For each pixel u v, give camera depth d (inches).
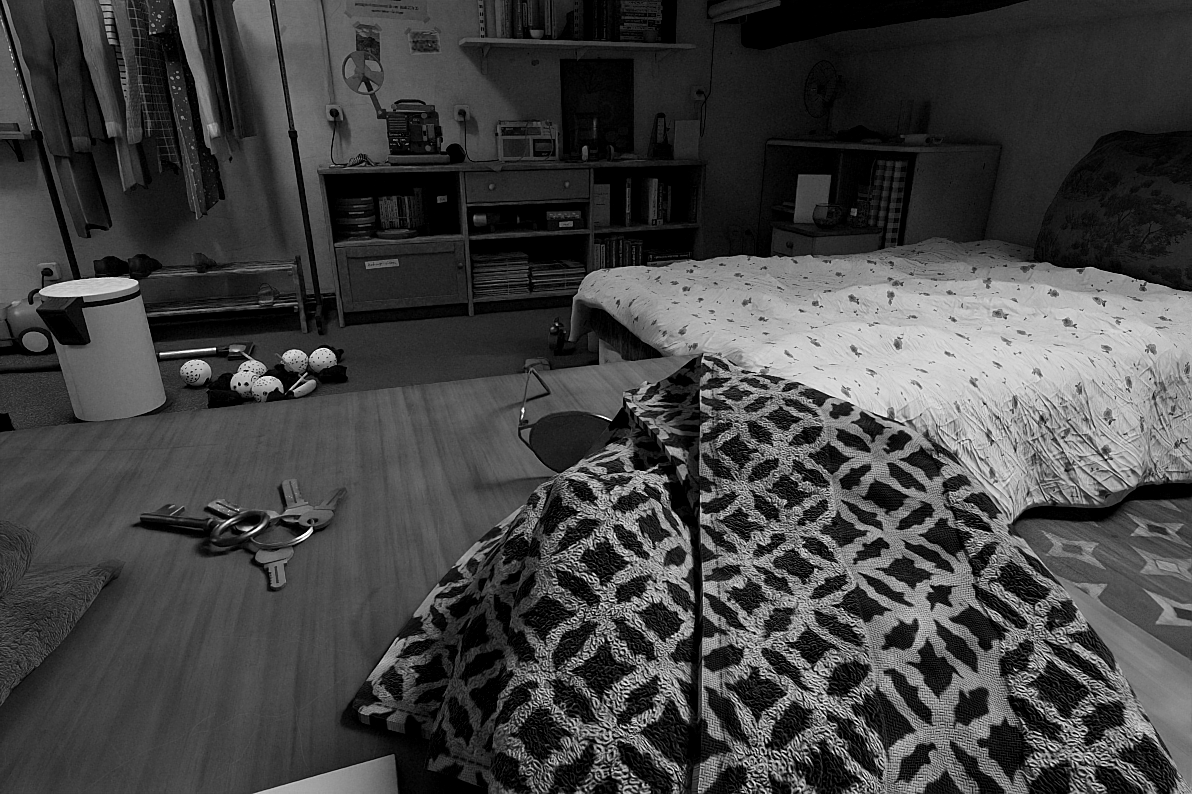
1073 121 110.89
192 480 15.10
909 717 7.34
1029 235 120.26
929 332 64.75
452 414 18.40
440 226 135.81
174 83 109.15
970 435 59.58
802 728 7.10
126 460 16.01
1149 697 9.40
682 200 151.26
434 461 15.88
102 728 8.99
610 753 6.81
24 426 89.69
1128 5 99.07
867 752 7.04
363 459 15.99
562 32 135.55
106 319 86.16
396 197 135.85
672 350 72.63
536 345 120.75
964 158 121.40
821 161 166.66
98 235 127.06
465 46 135.28
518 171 132.06
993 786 7.07
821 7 125.76
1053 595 8.45
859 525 9.54
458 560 12.03
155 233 129.70
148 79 107.10
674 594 8.33
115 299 86.42
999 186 124.68
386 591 11.52
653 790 6.59
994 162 123.68
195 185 112.38
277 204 134.34
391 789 7.99
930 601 8.42
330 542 12.86
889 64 146.05
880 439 10.53
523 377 21.01
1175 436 68.51
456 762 7.88
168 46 107.84
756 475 10.21
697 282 92.52
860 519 9.62
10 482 15.08
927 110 137.98
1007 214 123.81
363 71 123.04
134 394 90.52
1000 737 7.34
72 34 101.63
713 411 11.16
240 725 9.01
